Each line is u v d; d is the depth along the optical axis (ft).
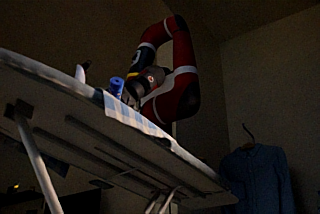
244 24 11.173
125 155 3.729
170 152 3.781
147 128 3.308
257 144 8.166
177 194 5.019
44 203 13.179
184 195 4.936
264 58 10.668
